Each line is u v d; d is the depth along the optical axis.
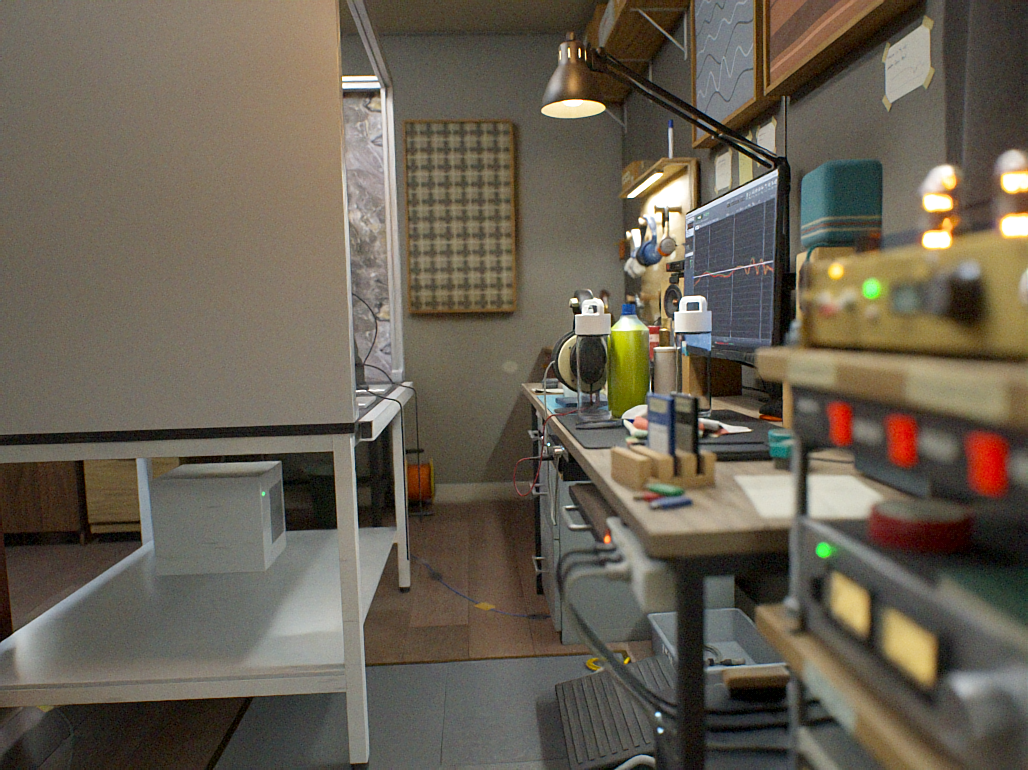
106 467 3.411
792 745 0.701
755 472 1.039
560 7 3.670
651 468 0.971
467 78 3.959
